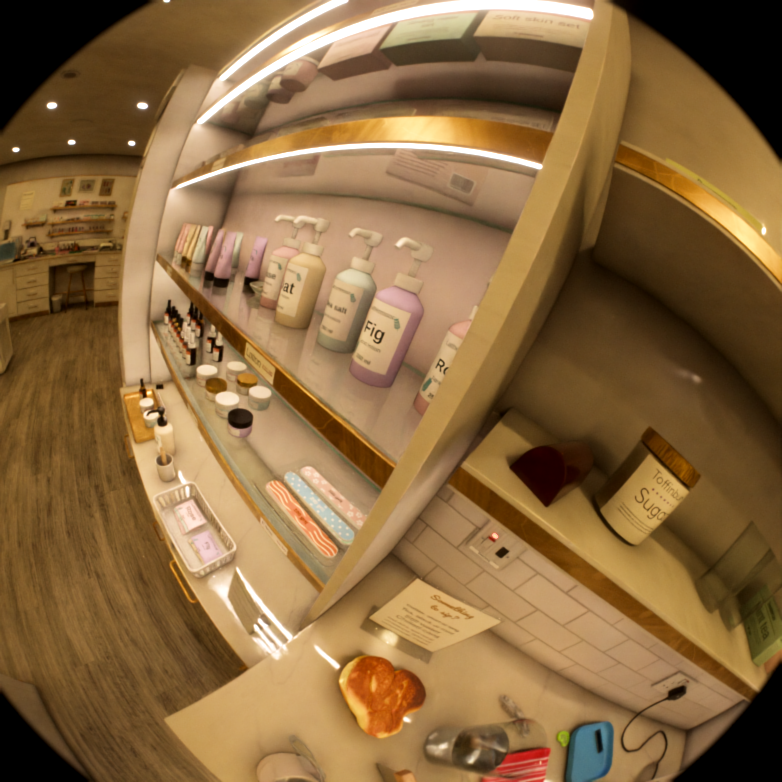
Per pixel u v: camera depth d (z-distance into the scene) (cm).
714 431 19.2
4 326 83.6
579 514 19.6
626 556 16.1
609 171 19.8
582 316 29.6
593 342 29.5
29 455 78.9
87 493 94.8
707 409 19.8
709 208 5.1
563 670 35.7
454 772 16.9
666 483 14.8
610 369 28.7
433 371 29.5
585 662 32.4
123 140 114.0
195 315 82.6
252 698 23.6
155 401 85.8
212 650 73.4
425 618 35.9
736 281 6.8
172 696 46.4
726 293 8.9
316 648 35.3
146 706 35.6
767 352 7.3
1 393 80.4
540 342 34.1
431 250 26.6
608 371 29.0
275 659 31.0
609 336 27.9
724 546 16.7
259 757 14.7
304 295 38.4
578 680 33.0
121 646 51.0
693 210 6.1
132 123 84.2
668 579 14.3
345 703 27.7
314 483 49.6
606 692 27.6
